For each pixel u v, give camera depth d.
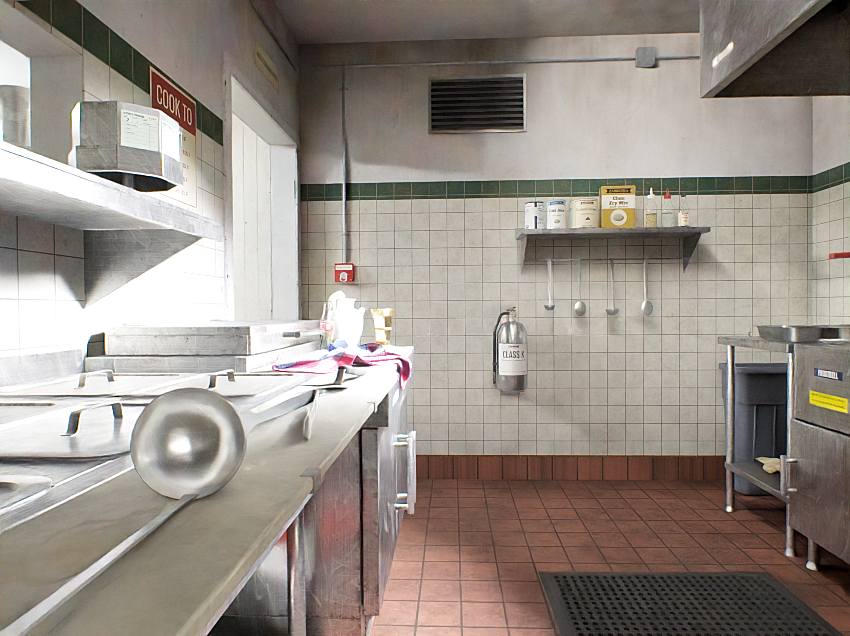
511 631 1.726
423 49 3.252
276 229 3.212
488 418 3.275
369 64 3.249
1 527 0.370
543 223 3.118
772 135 3.167
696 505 2.812
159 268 1.706
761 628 1.712
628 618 1.786
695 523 2.577
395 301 3.288
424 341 3.284
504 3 2.860
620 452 3.242
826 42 2.316
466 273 3.265
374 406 0.862
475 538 2.434
